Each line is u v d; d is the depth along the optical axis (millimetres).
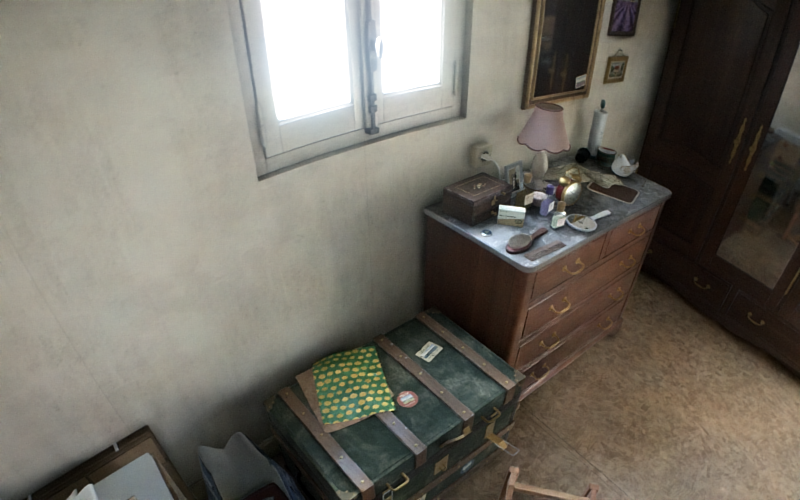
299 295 1585
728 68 1663
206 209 1174
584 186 1796
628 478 1911
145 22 777
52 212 911
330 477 1397
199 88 952
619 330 2490
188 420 1600
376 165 1433
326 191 1383
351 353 1708
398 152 1450
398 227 1673
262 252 1380
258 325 1551
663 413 2123
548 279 1574
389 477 1427
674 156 2153
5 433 1138
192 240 1205
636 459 1969
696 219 2246
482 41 1333
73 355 1164
